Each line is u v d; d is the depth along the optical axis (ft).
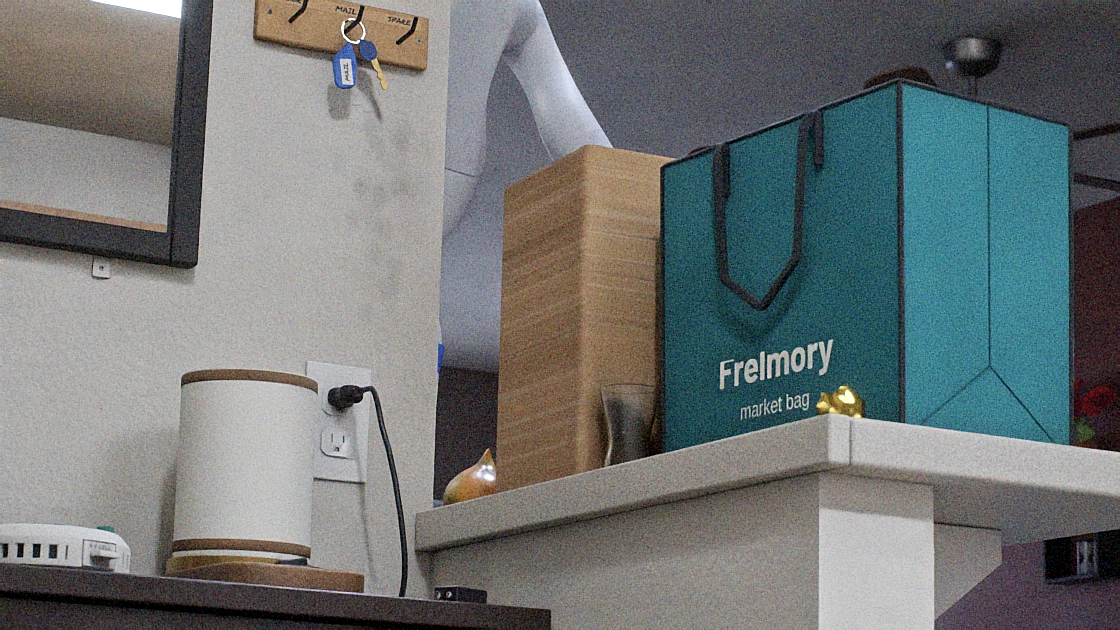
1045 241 6.719
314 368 7.724
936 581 6.829
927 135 6.526
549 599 7.119
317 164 7.875
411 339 7.935
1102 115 19.911
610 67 19.040
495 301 27.205
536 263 7.740
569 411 7.404
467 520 7.496
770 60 18.773
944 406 6.407
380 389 7.846
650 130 20.665
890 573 6.075
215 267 7.629
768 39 18.292
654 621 6.599
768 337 6.834
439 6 8.215
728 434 6.931
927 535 6.155
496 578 7.421
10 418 7.205
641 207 7.555
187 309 7.556
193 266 7.531
